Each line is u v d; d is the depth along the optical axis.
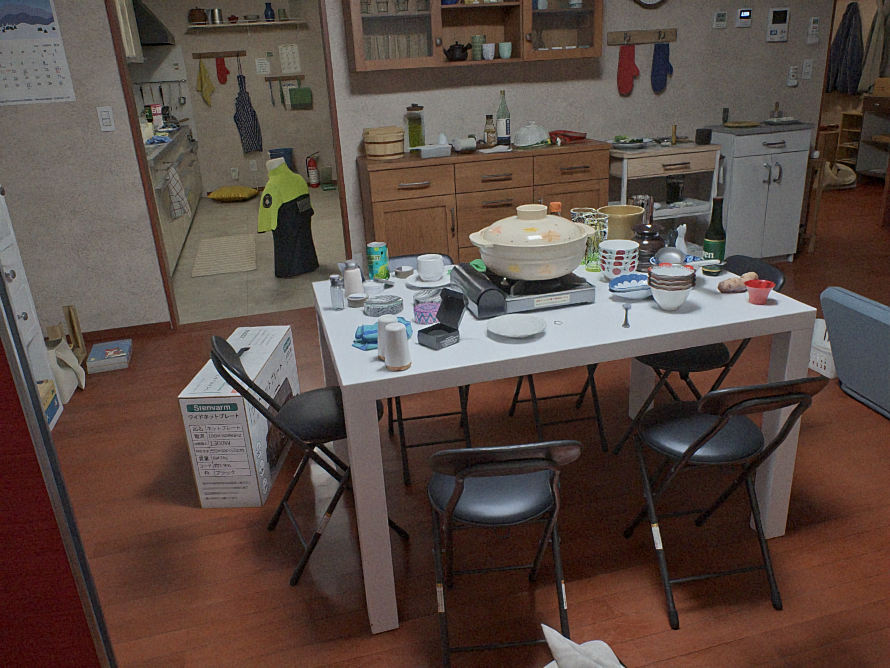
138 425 2.901
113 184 3.643
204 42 7.549
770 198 4.296
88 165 3.584
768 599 1.813
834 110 7.295
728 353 2.218
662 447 1.716
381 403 2.020
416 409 2.900
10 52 3.335
